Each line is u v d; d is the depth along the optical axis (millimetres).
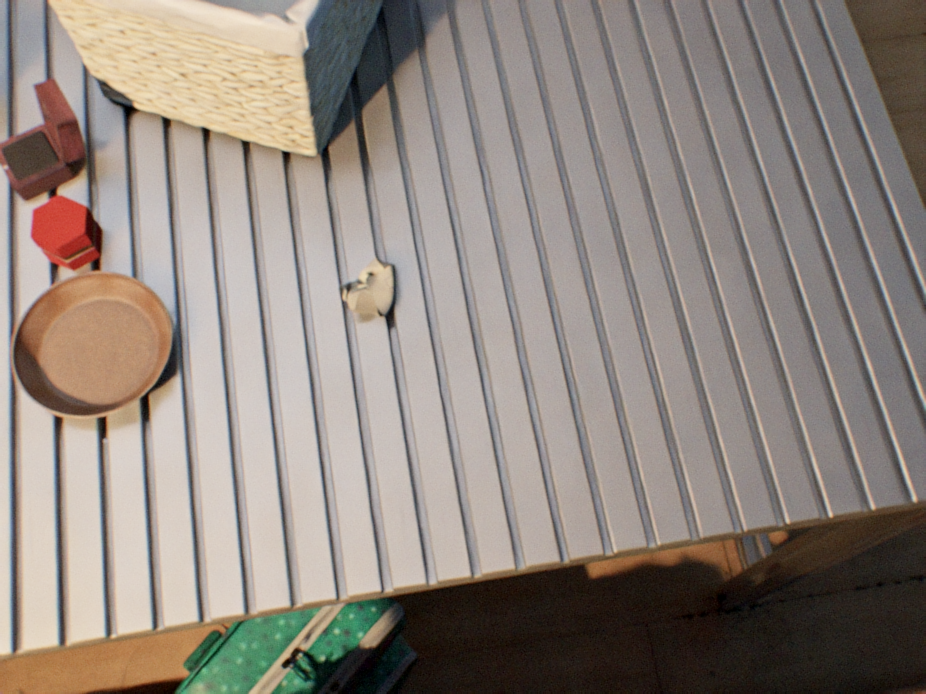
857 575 1782
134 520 890
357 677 1343
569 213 1020
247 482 904
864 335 960
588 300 971
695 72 1070
